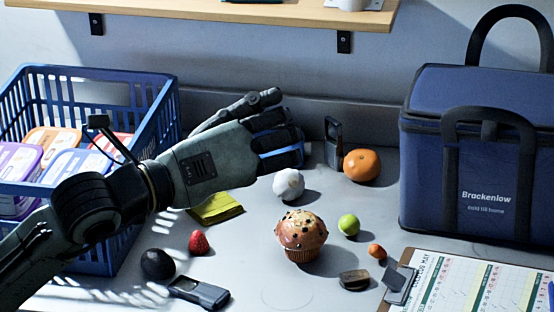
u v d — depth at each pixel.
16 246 1.602
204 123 1.651
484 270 2.196
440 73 2.278
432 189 2.242
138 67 2.607
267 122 1.649
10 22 2.620
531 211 2.211
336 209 2.371
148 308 2.155
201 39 2.542
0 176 2.241
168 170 1.619
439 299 2.137
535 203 2.200
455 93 2.217
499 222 2.240
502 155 2.166
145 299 2.175
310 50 2.500
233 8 2.339
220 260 2.256
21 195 2.176
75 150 2.301
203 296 2.148
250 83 2.568
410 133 2.196
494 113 2.035
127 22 2.559
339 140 2.440
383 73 2.491
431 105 2.189
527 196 2.195
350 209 2.370
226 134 1.625
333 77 2.520
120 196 1.598
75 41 2.609
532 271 2.189
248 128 1.633
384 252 2.226
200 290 2.161
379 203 2.382
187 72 2.588
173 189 1.618
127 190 1.599
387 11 2.305
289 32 2.490
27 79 2.534
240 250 2.278
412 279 2.177
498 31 2.394
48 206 1.602
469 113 2.049
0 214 2.255
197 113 2.601
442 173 2.215
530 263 2.216
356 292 2.168
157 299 2.173
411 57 2.460
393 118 2.507
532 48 2.396
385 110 2.502
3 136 2.463
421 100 2.204
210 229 2.335
